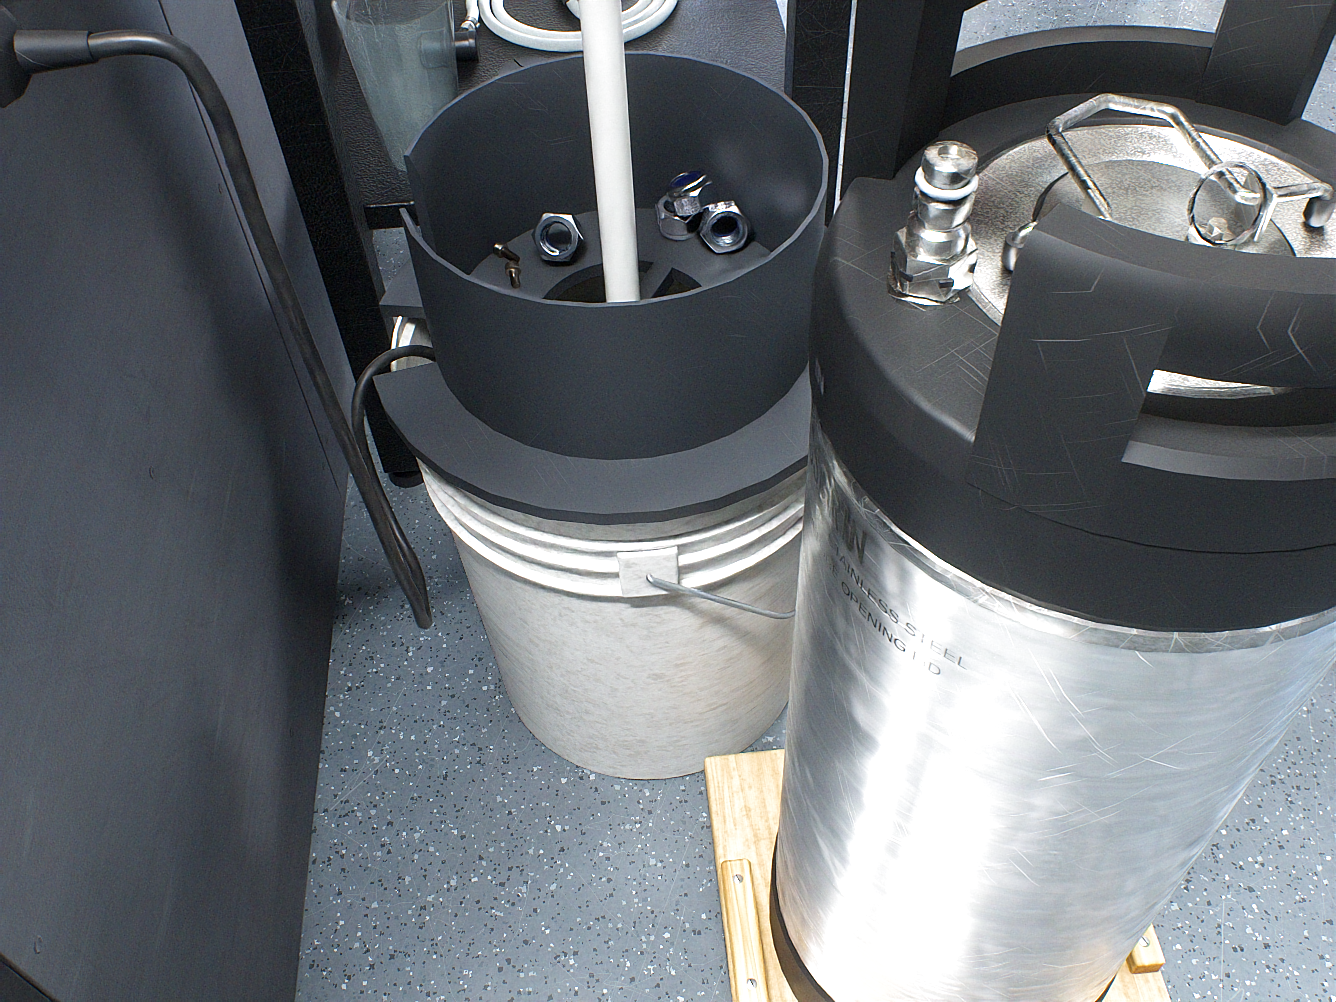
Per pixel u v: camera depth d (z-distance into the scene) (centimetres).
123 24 72.6
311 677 100.7
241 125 95.1
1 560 52.9
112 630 63.5
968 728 44.5
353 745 101.8
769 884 84.5
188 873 70.7
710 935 90.7
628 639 81.4
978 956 58.6
